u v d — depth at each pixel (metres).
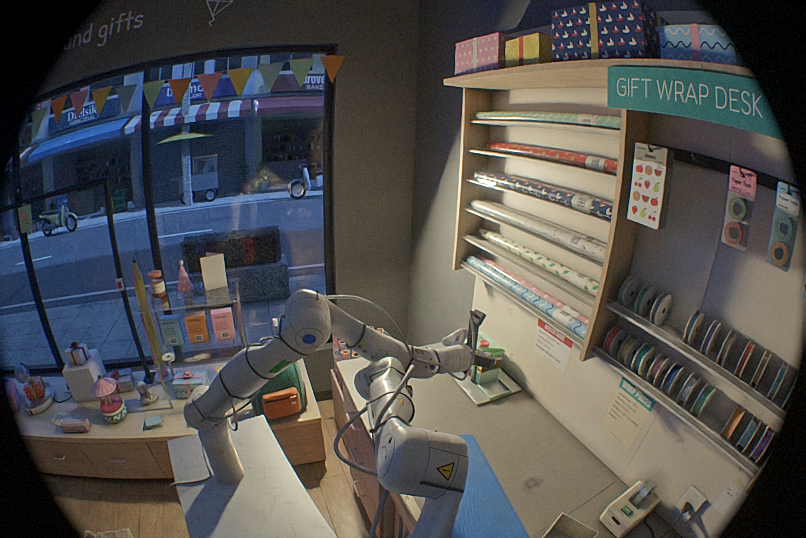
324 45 1.795
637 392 0.879
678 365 0.709
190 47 1.446
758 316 0.507
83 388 1.526
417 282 2.387
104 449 1.381
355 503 1.774
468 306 1.832
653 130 0.731
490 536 0.786
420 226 2.246
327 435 2.277
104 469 1.412
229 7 1.431
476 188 1.494
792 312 0.410
